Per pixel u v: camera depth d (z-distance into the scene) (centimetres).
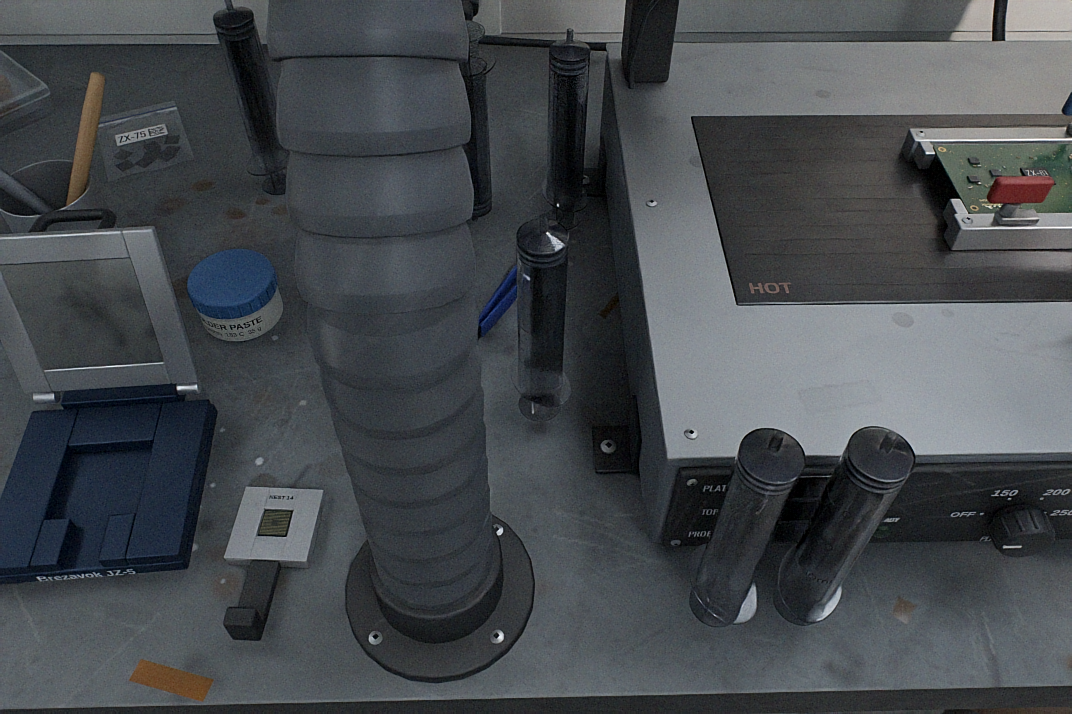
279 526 41.9
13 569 39.2
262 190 60.0
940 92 53.8
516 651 38.7
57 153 62.5
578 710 38.8
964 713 77.1
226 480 44.5
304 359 49.9
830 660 38.6
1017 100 53.3
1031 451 36.0
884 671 38.3
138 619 39.5
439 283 23.3
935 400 37.7
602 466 44.8
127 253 40.0
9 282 40.3
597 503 43.8
